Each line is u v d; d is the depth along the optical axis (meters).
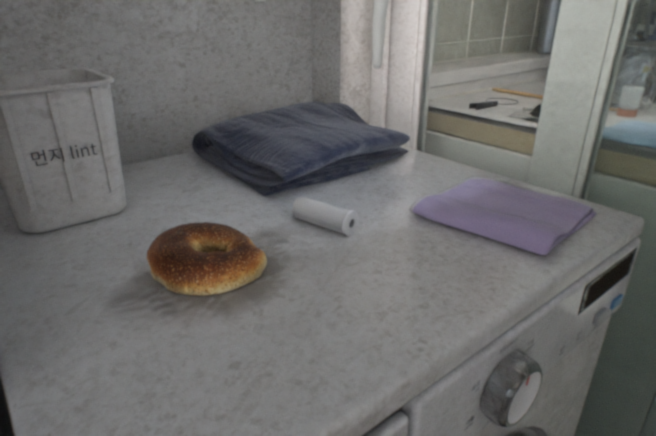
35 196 0.473
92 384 0.300
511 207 0.524
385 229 0.499
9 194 0.470
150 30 0.740
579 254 0.448
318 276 0.415
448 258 0.443
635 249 0.524
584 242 0.470
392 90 0.929
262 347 0.331
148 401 0.287
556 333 0.449
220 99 0.852
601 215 0.528
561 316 0.442
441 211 0.508
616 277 0.511
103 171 0.506
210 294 0.385
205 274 0.380
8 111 0.431
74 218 0.505
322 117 0.719
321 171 0.624
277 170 0.564
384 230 0.497
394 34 0.888
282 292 0.393
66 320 0.360
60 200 0.490
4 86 0.521
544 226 0.460
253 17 0.840
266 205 0.559
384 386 0.297
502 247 0.462
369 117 0.977
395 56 0.900
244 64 0.859
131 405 0.284
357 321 0.357
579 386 0.601
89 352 0.327
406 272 0.421
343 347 0.331
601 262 0.475
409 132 0.924
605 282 0.491
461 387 0.351
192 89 0.813
